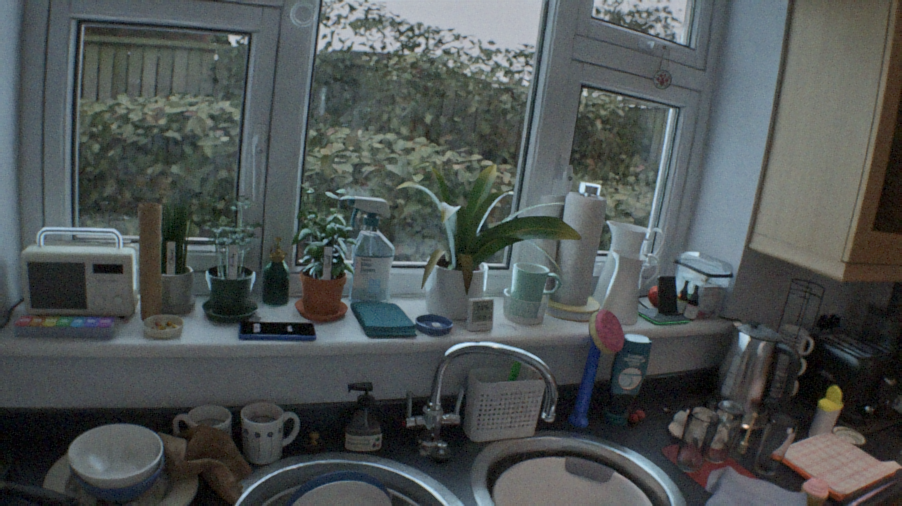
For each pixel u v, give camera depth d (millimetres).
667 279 1518
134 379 982
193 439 908
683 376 1529
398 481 1068
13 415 887
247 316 1108
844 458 1201
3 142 887
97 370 949
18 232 1001
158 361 992
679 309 1538
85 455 832
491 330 1258
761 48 1424
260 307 1198
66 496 736
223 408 1021
